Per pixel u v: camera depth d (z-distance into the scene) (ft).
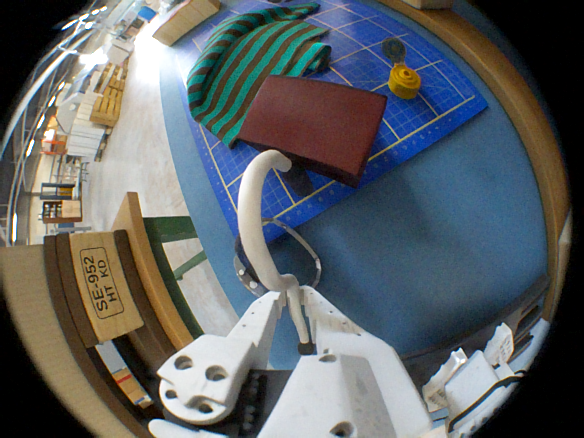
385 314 0.385
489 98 0.202
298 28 0.396
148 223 0.811
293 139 0.287
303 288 0.319
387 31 0.314
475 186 0.282
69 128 6.032
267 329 0.221
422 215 0.353
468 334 0.245
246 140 0.322
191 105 0.495
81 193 11.060
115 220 0.747
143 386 1.138
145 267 0.604
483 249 0.270
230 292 0.562
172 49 0.793
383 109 0.227
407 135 0.350
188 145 0.627
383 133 0.374
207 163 0.574
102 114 4.605
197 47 0.648
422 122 0.329
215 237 0.576
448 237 0.323
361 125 0.243
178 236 1.012
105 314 0.384
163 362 0.526
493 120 0.215
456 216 0.313
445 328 0.305
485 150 0.253
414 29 0.270
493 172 0.246
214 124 0.510
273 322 0.261
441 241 0.332
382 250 0.394
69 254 0.339
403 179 0.370
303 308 0.471
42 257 0.209
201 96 0.517
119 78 5.882
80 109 3.826
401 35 0.296
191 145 0.620
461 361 0.172
